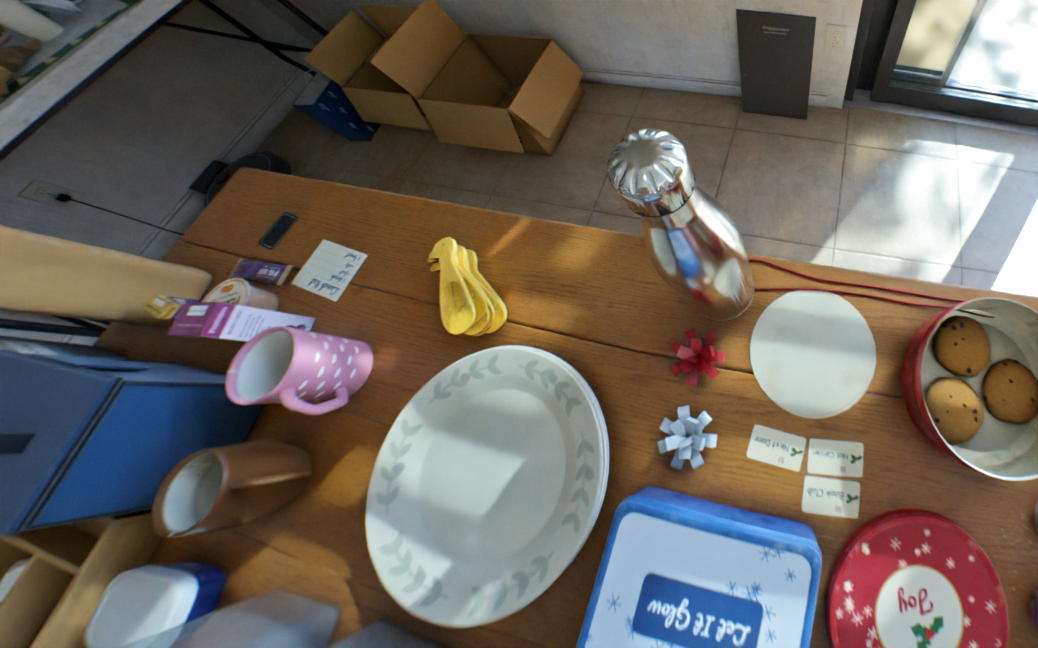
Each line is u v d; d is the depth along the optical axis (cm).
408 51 118.3
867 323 46.3
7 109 67.1
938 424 39.8
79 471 27.3
